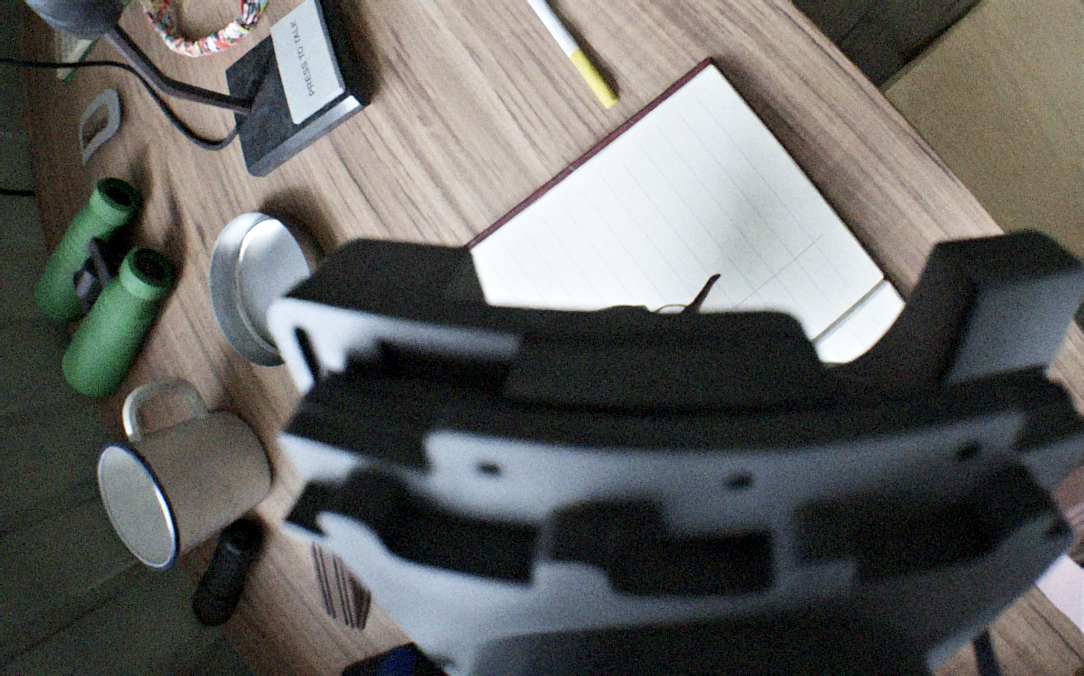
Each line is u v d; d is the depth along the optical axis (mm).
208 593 185
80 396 269
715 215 234
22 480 174
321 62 265
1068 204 450
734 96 246
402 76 289
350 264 52
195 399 227
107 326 231
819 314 214
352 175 279
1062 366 193
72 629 129
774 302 219
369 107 288
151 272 261
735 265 226
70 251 248
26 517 160
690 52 268
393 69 291
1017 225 457
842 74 254
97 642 135
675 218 236
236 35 306
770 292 221
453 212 265
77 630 131
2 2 409
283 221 257
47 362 257
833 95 252
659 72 268
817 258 221
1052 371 193
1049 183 460
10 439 185
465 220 263
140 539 157
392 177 275
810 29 262
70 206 315
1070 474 172
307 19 275
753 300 221
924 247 225
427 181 271
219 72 315
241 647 197
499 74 280
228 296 261
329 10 287
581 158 260
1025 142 477
